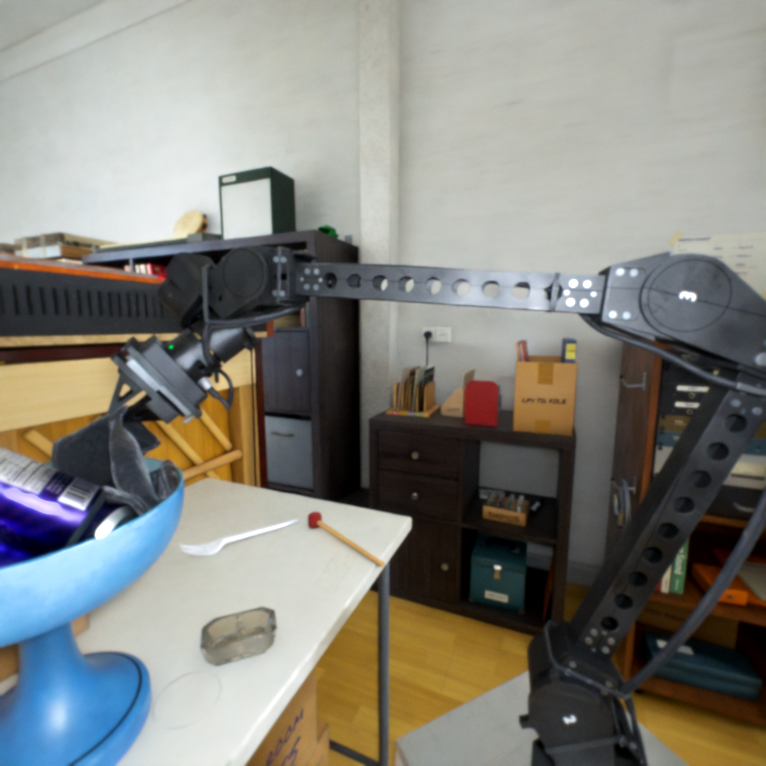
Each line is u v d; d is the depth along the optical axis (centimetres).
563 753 38.2
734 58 135.3
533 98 160.0
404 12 174.8
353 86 188.1
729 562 31.2
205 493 96.4
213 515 85.2
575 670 37.8
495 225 171.9
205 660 48.3
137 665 43.9
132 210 255.3
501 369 178.9
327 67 191.9
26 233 302.0
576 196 158.7
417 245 186.3
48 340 73.3
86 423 87.2
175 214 241.7
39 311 71.7
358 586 62.0
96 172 263.6
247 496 94.7
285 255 40.6
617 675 39.4
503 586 154.4
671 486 34.6
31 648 35.6
